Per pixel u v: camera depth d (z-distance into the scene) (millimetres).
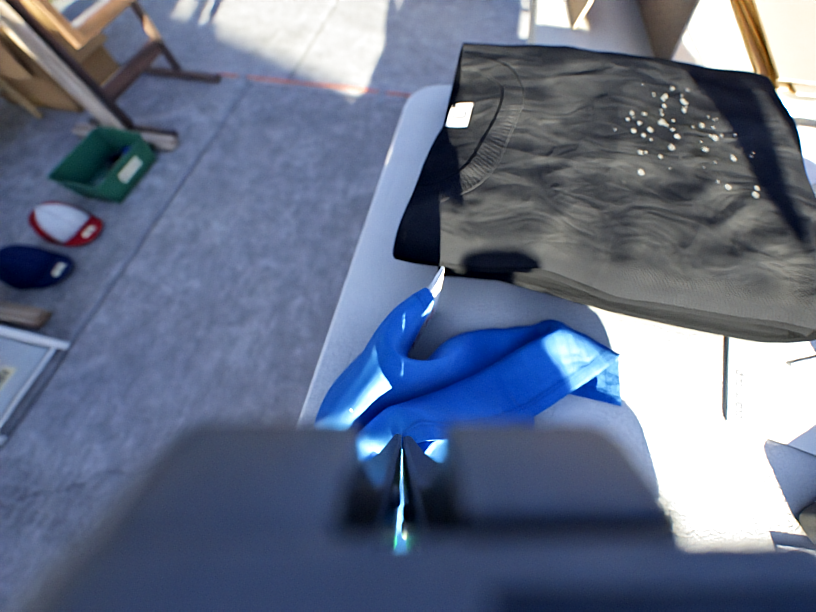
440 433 139
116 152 1327
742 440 204
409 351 219
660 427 207
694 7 307
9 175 1328
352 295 251
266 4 1912
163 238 1181
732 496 191
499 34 1744
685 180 209
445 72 1601
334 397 161
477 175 222
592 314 242
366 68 1623
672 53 344
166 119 1470
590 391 216
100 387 949
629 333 235
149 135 1368
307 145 1385
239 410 917
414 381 161
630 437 205
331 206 1237
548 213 203
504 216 205
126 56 1693
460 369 208
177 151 1378
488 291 251
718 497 191
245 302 1064
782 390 214
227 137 1413
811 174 300
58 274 1090
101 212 1237
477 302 247
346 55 1674
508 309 244
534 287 238
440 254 206
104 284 1102
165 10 1895
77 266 1132
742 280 184
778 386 216
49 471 855
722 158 219
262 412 914
